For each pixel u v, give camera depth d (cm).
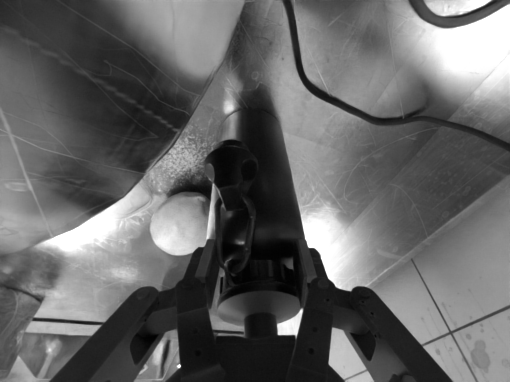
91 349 9.3
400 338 10.1
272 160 21.3
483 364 24.2
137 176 6.3
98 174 5.9
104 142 5.2
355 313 11.9
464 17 22.6
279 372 8.9
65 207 6.5
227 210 16.4
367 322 11.0
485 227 26.6
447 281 28.9
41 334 82.3
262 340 10.0
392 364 9.7
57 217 6.8
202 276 13.0
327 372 8.3
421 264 32.3
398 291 34.5
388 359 9.9
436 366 9.1
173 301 12.0
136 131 5.2
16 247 7.7
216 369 8.1
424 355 9.5
